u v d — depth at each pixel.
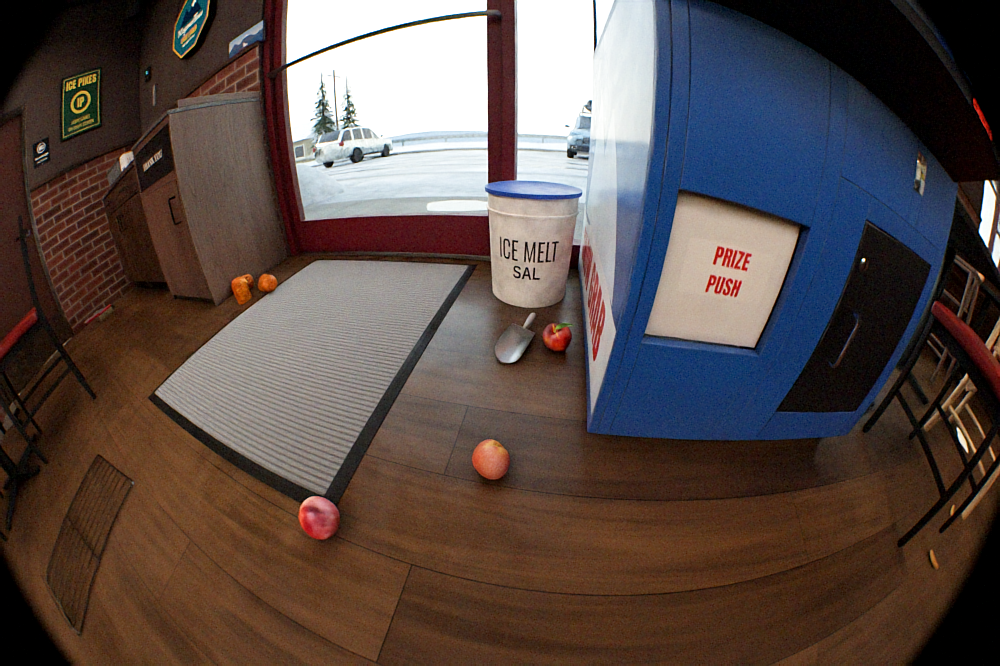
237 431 0.558
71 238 0.732
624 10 0.285
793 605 0.204
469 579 0.371
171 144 0.645
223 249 1.082
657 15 0.181
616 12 0.335
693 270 0.358
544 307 1.026
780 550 0.307
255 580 0.306
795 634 0.154
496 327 0.930
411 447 0.581
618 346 0.429
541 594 0.348
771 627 0.193
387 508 0.468
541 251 0.901
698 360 0.411
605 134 0.583
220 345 0.835
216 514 0.386
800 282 0.297
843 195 0.206
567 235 0.907
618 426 0.523
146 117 1.036
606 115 0.559
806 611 0.179
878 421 0.444
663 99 0.239
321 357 0.797
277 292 1.154
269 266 1.405
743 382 0.412
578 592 0.345
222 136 0.885
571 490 0.500
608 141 0.548
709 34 0.174
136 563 0.209
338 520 0.409
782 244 0.297
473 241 1.351
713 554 0.350
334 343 0.852
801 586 0.226
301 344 0.847
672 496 0.463
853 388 0.346
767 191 0.255
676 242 0.345
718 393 0.436
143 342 0.851
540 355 0.820
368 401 0.670
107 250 1.140
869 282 0.242
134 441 0.454
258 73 0.915
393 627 0.296
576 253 1.252
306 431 0.585
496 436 0.607
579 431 0.611
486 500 0.490
